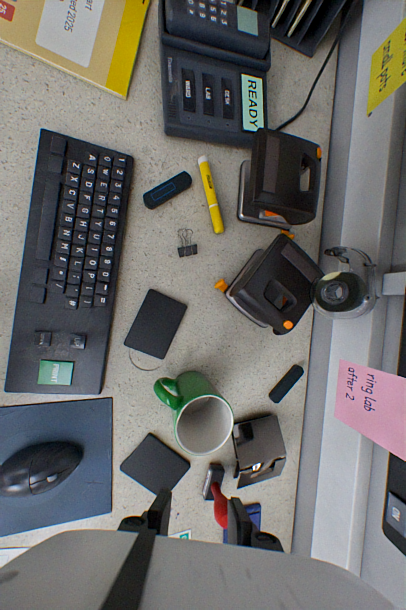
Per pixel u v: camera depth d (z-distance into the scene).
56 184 0.260
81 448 0.290
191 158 0.318
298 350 0.381
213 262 0.333
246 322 0.352
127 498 0.312
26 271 0.258
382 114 0.273
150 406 0.316
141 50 0.295
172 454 0.320
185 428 0.277
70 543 0.052
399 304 0.260
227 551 0.055
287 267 0.281
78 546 0.051
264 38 0.287
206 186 0.313
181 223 0.318
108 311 0.284
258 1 0.333
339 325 0.310
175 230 0.316
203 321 0.332
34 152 0.267
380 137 0.273
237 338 0.349
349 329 0.294
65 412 0.284
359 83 0.311
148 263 0.308
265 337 0.362
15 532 0.273
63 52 0.266
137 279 0.304
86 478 0.293
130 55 0.286
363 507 0.273
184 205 0.318
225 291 0.333
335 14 0.314
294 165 0.278
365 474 0.272
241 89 0.306
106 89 0.285
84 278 0.271
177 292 0.320
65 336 0.271
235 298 0.330
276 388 0.363
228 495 0.355
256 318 0.342
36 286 0.261
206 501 0.345
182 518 0.335
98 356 0.283
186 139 0.315
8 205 0.262
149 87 0.299
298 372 0.370
